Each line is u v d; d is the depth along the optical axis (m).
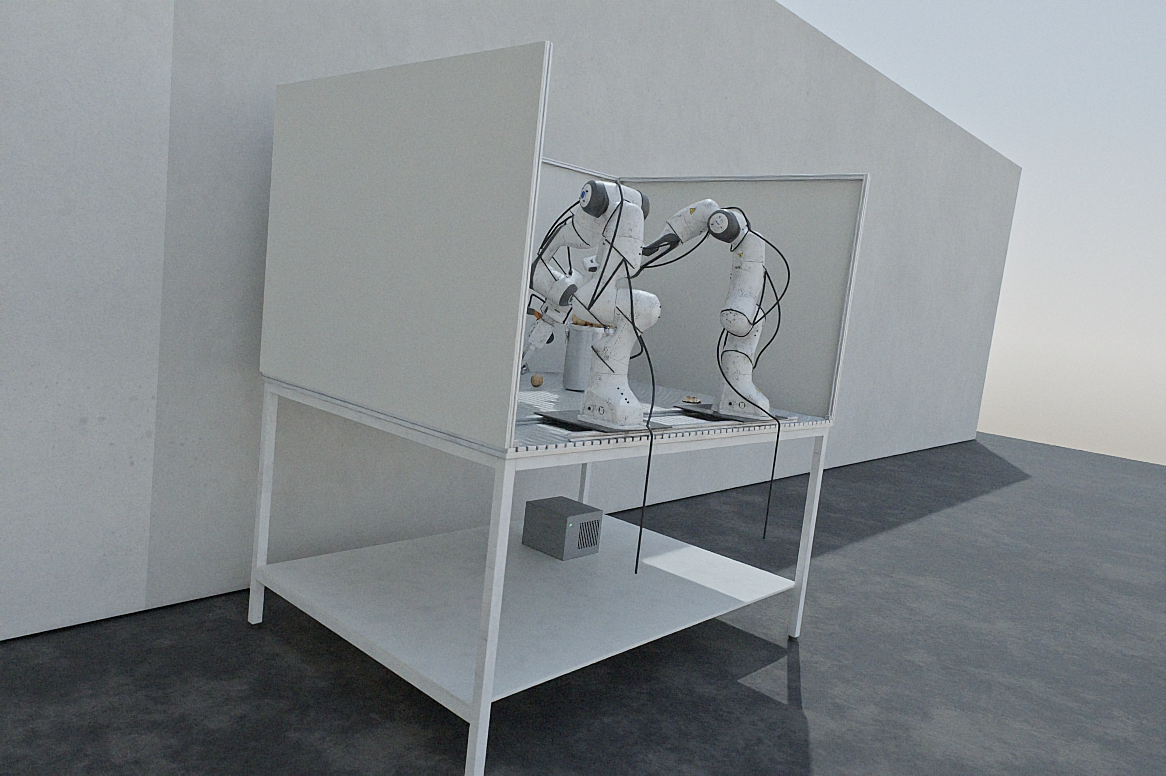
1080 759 2.682
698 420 2.833
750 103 5.350
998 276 9.886
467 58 2.073
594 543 3.426
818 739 2.605
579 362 3.236
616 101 4.393
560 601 2.878
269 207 2.774
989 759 2.611
